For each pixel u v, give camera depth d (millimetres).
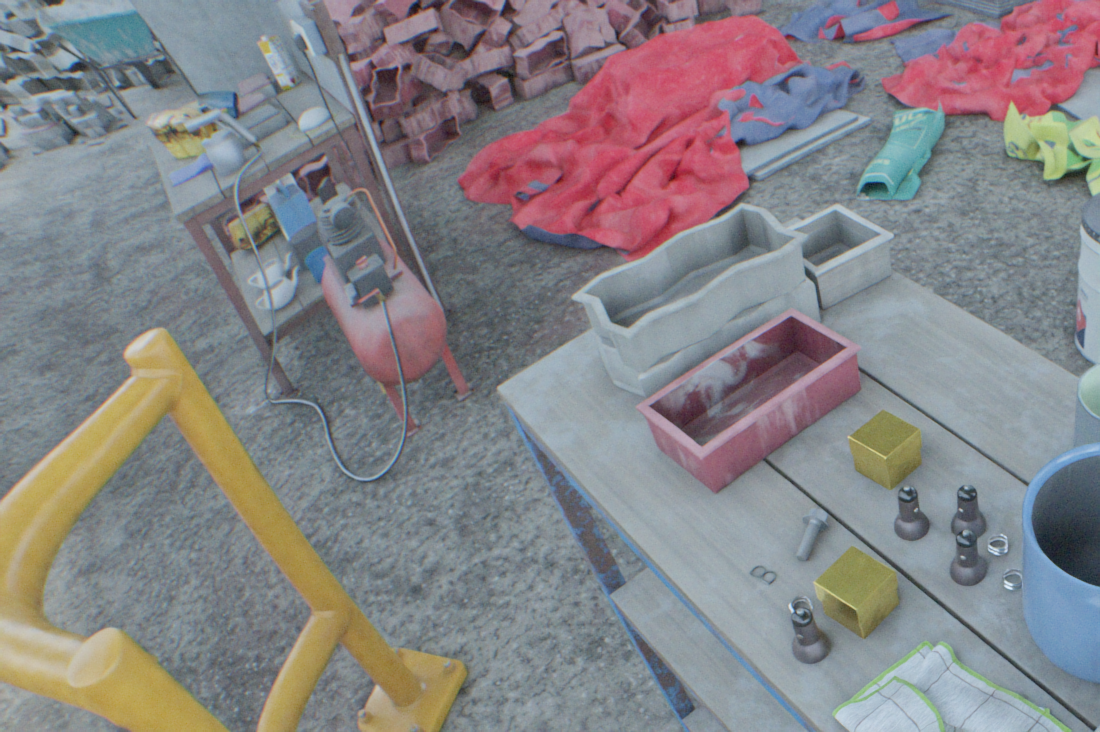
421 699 1795
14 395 2620
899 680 788
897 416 991
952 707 775
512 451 2273
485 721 1807
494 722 1806
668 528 898
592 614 1970
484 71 3498
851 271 1089
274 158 1955
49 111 4423
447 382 2457
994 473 943
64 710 1755
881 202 2960
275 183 2540
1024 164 3125
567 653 1910
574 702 1840
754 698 1259
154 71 5245
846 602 787
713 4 4309
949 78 3525
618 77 3367
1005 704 779
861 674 804
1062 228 2866
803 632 780
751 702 1256
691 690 1282
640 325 890
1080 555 843
